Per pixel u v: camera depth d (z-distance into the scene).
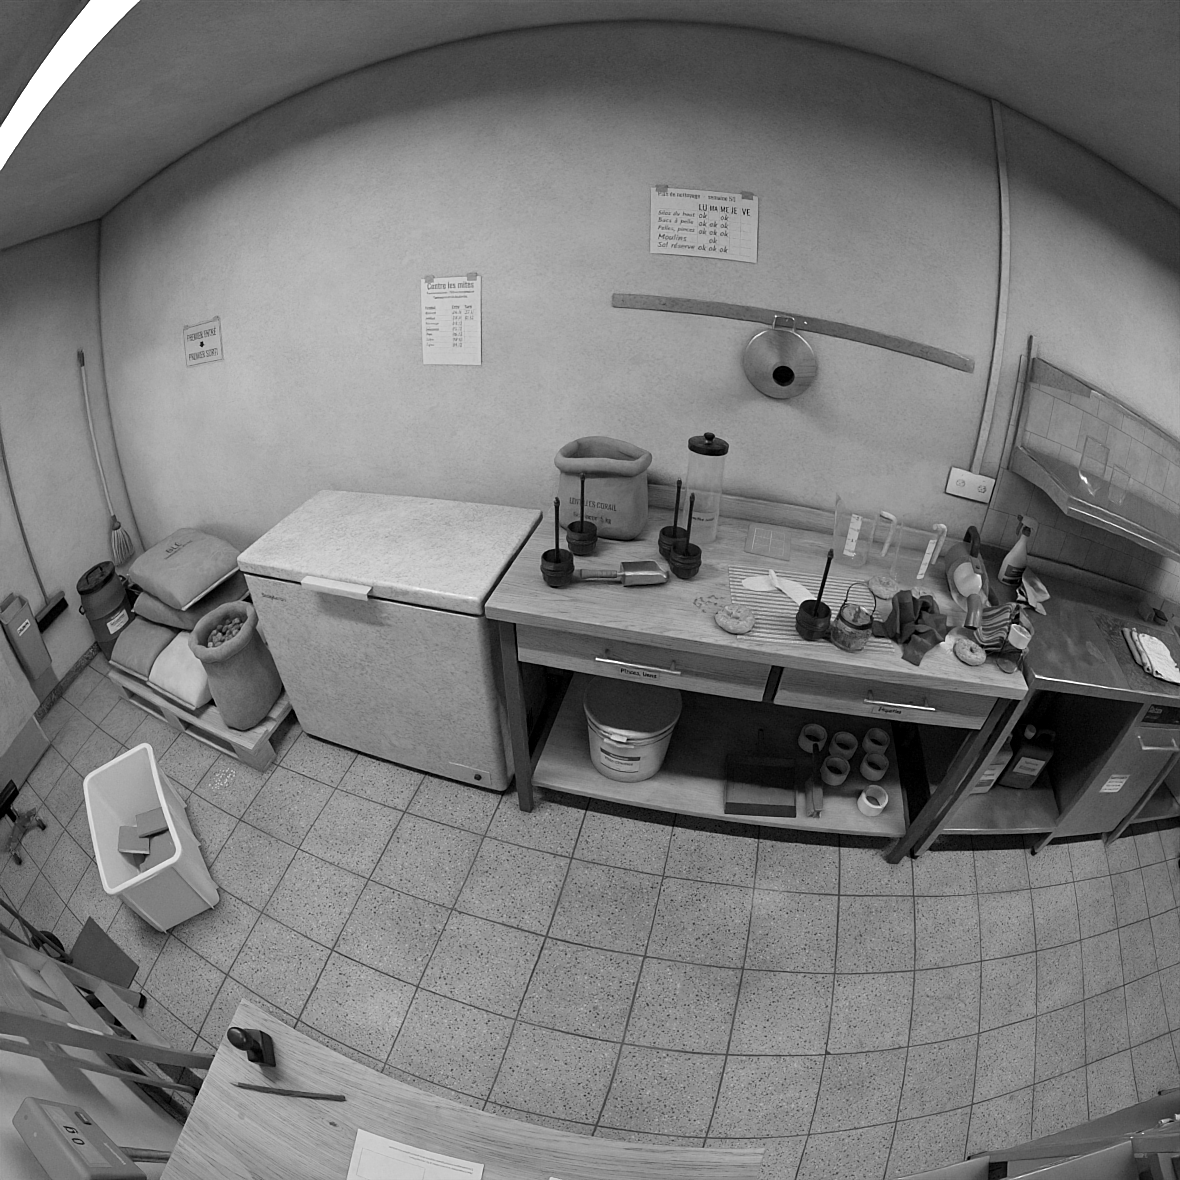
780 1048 1.144
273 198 1.424
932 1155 0.631
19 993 0.370
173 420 2.112
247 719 1.883
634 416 1.686
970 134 0.814
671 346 1.534
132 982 1.010
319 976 1.290
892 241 1.160
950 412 1.391
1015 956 1.185
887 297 1.266
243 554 1.619
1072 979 0.978
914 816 1.798
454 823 1.833
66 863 1.288
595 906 1.594
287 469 2.112
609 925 1.538
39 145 0.436
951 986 1.181
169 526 2.531
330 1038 1.115
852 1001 1.236
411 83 1.119
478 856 1.731
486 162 1.295
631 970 1.409
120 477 2.415
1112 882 1.252
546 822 1.856
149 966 1.101
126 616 2.326
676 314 1.475
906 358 1.350
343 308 1.666
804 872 1.661
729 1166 0.336
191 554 2.042
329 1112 0.368
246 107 1.053
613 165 1.244
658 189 1.261
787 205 1.198
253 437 2.061
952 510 1.557
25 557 1.733
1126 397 1.067
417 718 1.791
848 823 1.642
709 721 2.042
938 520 1.591
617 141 1.193
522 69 1.067
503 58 1.042
